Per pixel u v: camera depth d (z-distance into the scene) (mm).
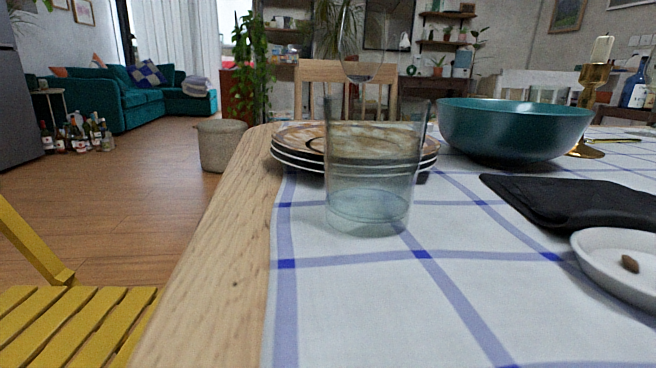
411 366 132
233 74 3474
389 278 188
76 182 2316
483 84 4090
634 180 390
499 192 322
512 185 334
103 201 2030
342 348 139
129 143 3443
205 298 167
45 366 442
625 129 789
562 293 181
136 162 2822
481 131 386
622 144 604
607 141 605
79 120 3255
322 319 155
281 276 185
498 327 155
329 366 131
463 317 160
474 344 145
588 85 482
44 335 490
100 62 4426
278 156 361
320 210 273
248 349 138
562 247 230
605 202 293
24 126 2577
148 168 2681
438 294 176
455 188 338
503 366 134
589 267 186
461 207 291
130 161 2842
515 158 390
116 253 1496
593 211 223
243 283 179
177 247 1566
